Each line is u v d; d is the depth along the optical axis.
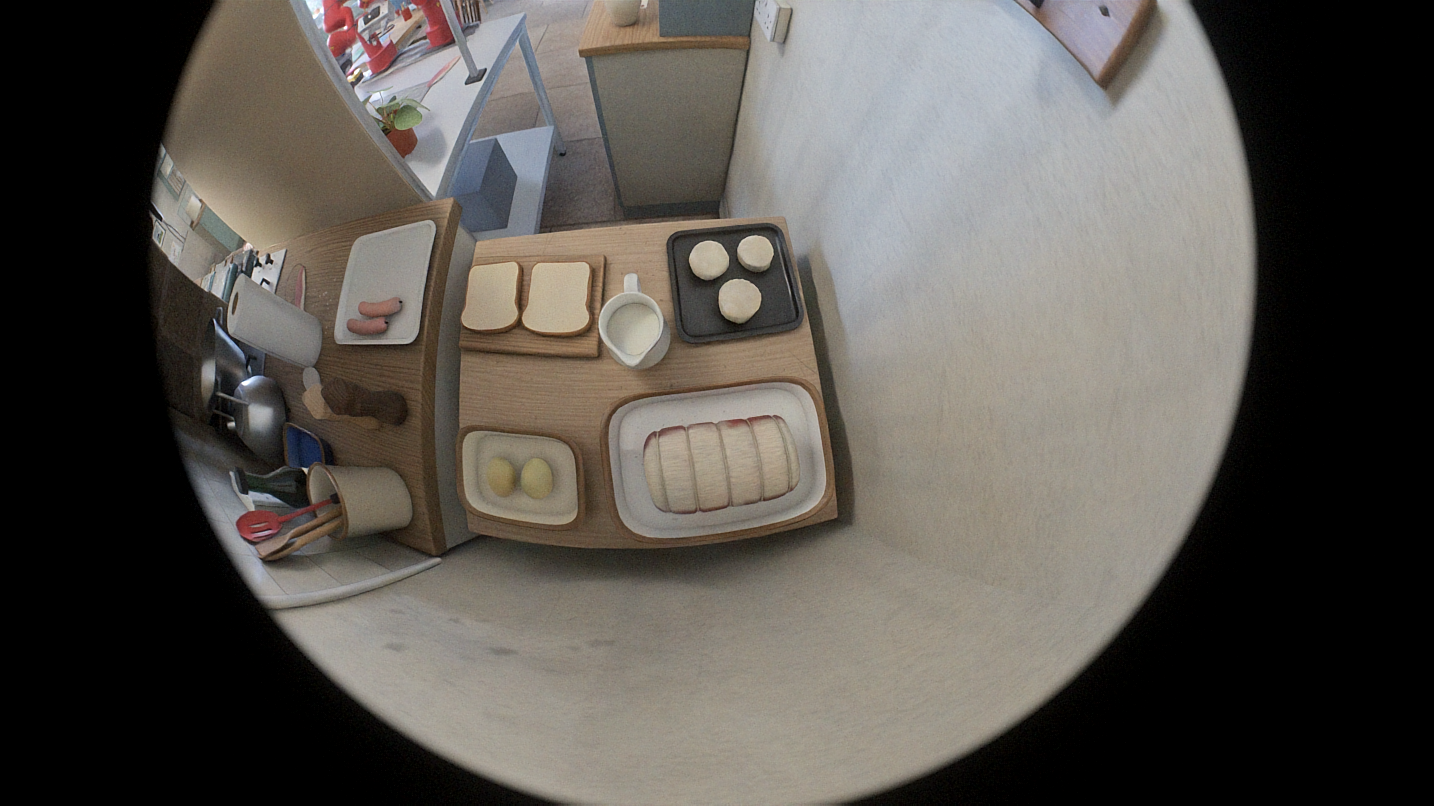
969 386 0.243
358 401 0.268
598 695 0.101
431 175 0.634
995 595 0.120
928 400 0.302
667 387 0.465
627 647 0.179
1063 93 0.118
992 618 0.093
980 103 0.202
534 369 0.461
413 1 0.629
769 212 0.866
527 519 0.343
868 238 0.422
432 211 0.509
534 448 0.406
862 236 0.437
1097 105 0.093
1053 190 0.148
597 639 0.188
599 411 0.444
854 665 0.116
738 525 0.370
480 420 0.419
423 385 0.390
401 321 0.419
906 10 0.254
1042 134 0.148
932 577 0.205
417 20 1.313
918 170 0.305
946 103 0.243
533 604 0.237
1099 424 0.097
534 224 1.279
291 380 0.327
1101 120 0.093
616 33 0.809
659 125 1.097
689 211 1.593
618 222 1.566
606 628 0.211
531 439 0.411
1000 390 0.203
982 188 0.221
